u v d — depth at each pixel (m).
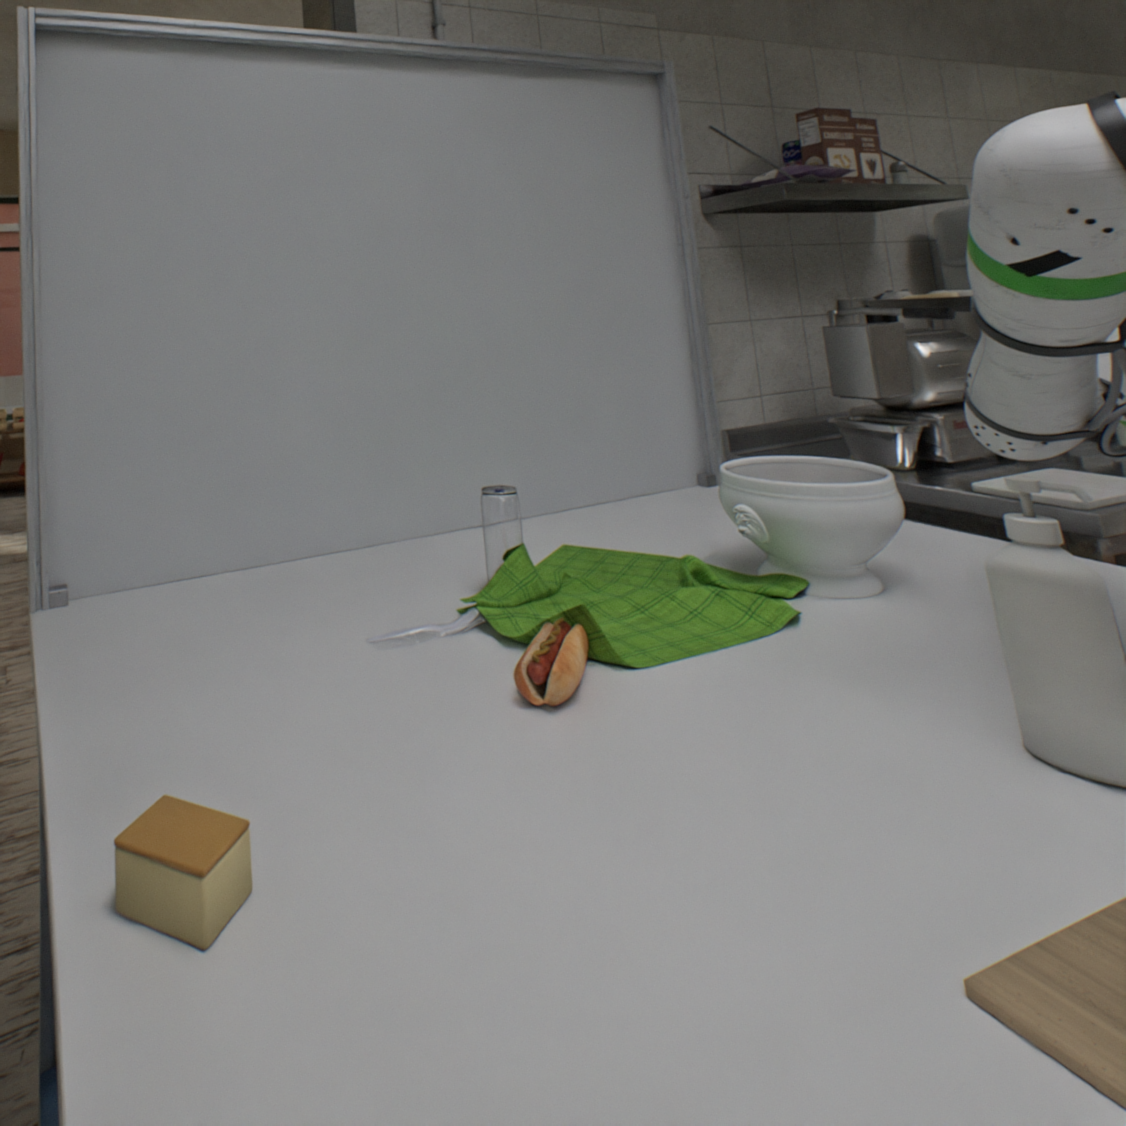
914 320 2.300
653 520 1.508
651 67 1.851
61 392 1.303
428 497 1.519
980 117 2.562
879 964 0.506
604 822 0.641
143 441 1.340
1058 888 0.565
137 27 1.407
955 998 0.483
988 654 0.901
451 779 0.711
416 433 1.529
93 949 0.546
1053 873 0.578
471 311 1.612
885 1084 0.435
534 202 1.708
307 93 1.545
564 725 0.790
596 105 1.811
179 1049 0.470
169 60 1.452
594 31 1.992
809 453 1.895
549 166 1.737
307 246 1.500
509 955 0.519
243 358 1.425
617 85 1.843
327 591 1.230
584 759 0.730
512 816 0.655
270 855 0.625
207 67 1.477
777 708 0.801
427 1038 0.466
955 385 1.723
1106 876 0.576
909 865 0.586
